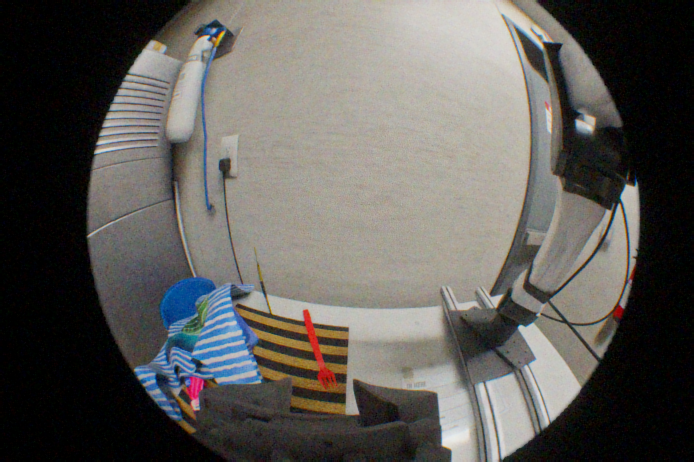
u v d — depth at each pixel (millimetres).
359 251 413
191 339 128
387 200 376
